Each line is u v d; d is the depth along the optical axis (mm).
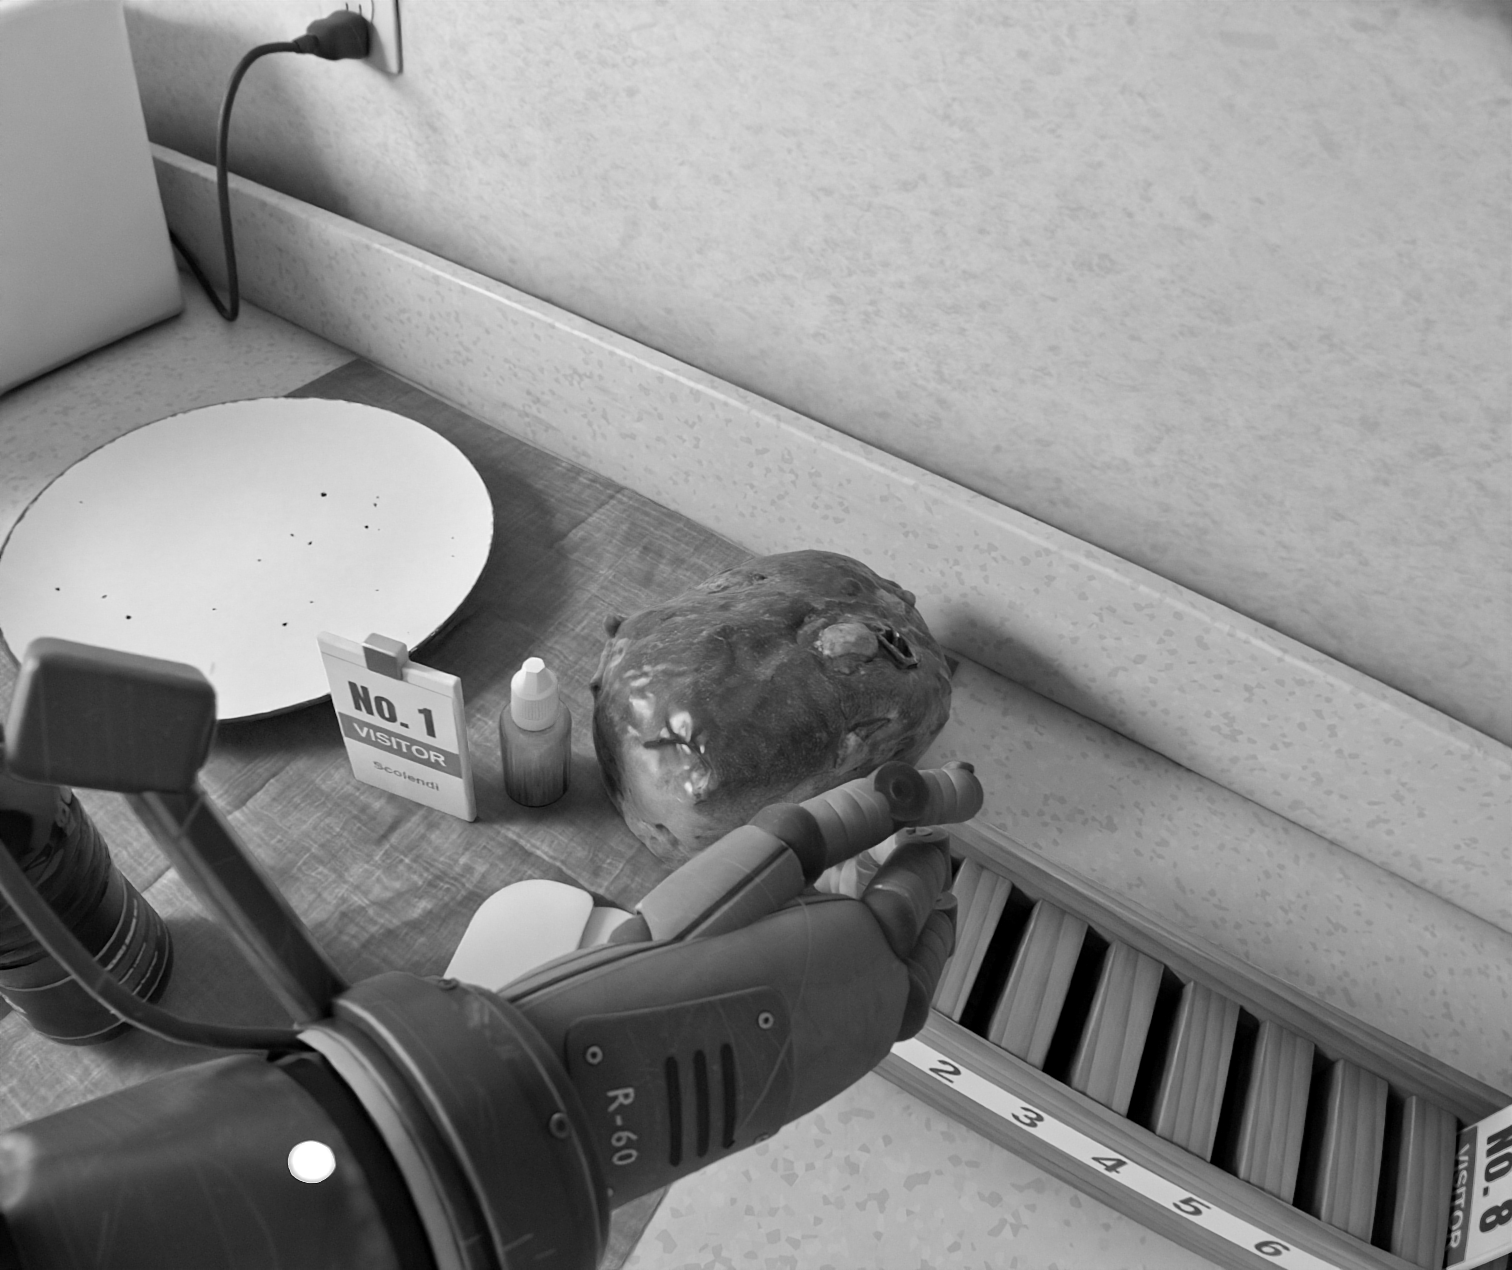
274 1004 337
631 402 554
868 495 504
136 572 471
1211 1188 287
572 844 408
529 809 418
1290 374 397
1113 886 438
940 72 399
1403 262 347
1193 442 438
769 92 444
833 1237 312
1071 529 500
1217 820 477
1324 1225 278
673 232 520
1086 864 445
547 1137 122
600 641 500
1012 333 454
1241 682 451
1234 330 399
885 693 384
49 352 581
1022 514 479
